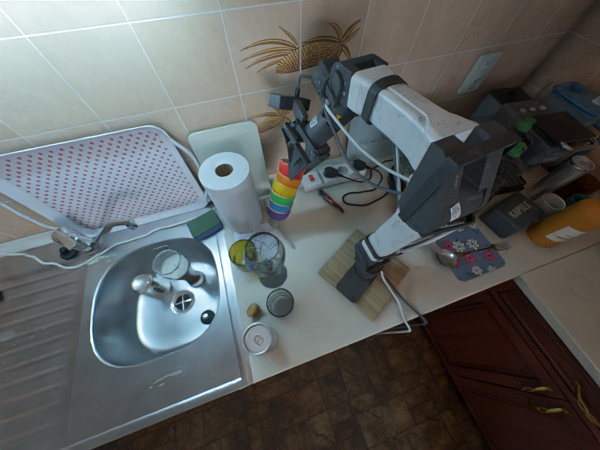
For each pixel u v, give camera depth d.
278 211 0.606
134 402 0.507
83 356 0.550
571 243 0.696
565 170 0.672
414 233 0.329
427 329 1.221
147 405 0.504
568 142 0.582
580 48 0.679
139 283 0.668
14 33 0.336
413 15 0.499
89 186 0.582
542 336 0.662
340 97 0.376
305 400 1.177
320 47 0.492
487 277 0.644
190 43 0.414
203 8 0.380
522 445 0.844
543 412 0.687
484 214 0.716
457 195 0.258
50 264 0.659
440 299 0.614
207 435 1.109
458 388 1.108
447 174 0.227
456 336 1.022
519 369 0.765
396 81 0.302
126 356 0.610
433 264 0.662
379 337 1.321
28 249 0.684
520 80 0.806
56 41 0.357
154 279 0.681
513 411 0.839
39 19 0.332
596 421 0.562
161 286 0.712
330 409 1.159
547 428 0.729
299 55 0.492
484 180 0.263
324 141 0.480
